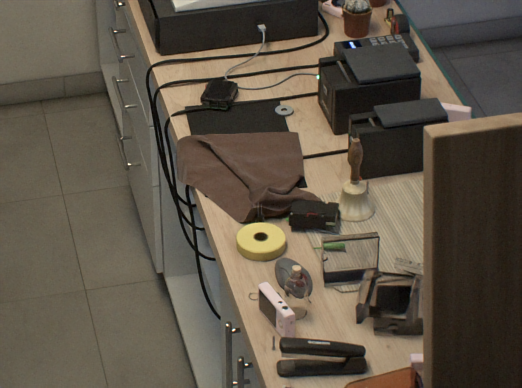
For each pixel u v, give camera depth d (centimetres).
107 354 395.7
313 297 269.7
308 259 278.5
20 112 492.2
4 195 455.1
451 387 162.4
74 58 492.4
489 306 159.1
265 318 265.6
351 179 285.2
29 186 458.4
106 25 484.4
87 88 498.3
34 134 481.4
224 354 309.4
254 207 285.0
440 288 157.2
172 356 394.1
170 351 395.7
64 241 435.6
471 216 154.4
